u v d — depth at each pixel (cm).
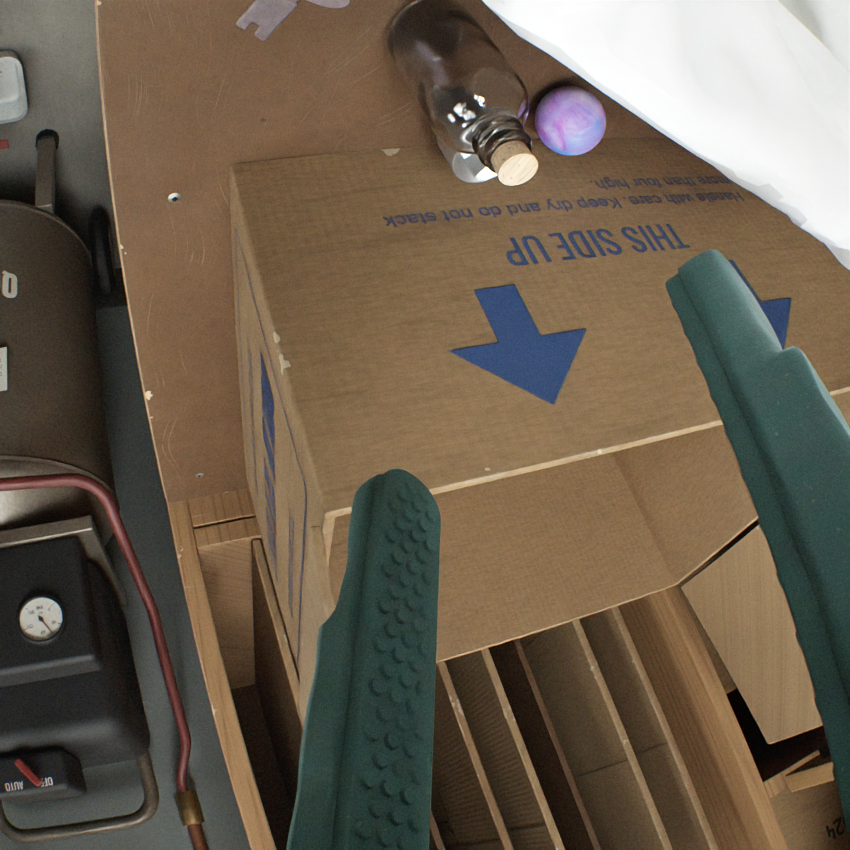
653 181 38.3
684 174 39.4
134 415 134.7
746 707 95.1
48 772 71.3
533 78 34.8
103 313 145.8
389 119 34.5
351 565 14.2
